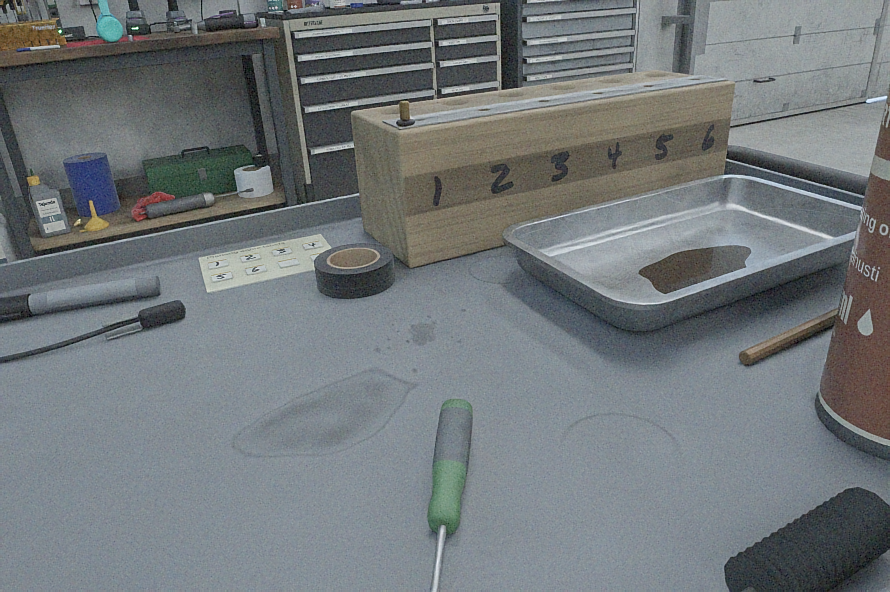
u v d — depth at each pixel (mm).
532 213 532
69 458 317
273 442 321
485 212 511
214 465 308
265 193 2820
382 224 531
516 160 505
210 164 2821
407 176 469
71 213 2751
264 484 294
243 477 299
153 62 2330
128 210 2741
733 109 4383
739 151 726
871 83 4938
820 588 215
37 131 2697
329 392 358
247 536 267
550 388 350
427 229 493
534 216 534
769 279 409
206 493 291
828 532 222
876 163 263
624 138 545
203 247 556
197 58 2390
